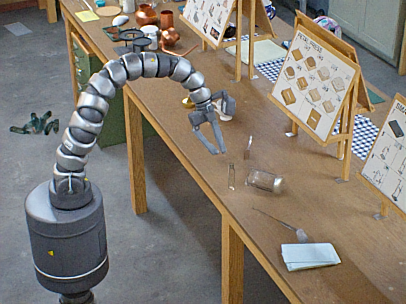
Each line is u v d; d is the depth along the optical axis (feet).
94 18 14.843
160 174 15.441
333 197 9.749
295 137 11.005
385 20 19.088
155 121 11.662
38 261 9.402
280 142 10.893
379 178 8.667
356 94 9.389
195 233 13.814
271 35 12.326
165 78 12.636
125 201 14.669
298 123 9.967
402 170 8.379
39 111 17.703
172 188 15.020
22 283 12.733
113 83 8.808
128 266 13.069
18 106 17.917
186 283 12.692
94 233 9.252
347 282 8.398
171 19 14.002
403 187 8.341
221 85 12.403
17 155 16.103
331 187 9.937
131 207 14.503
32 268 13.050
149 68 8.983
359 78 9.958
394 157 8.502
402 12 18.595
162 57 9.076
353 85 9.314
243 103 11.882
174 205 14.543
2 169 15.656
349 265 8.637
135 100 12.407
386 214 9.381
